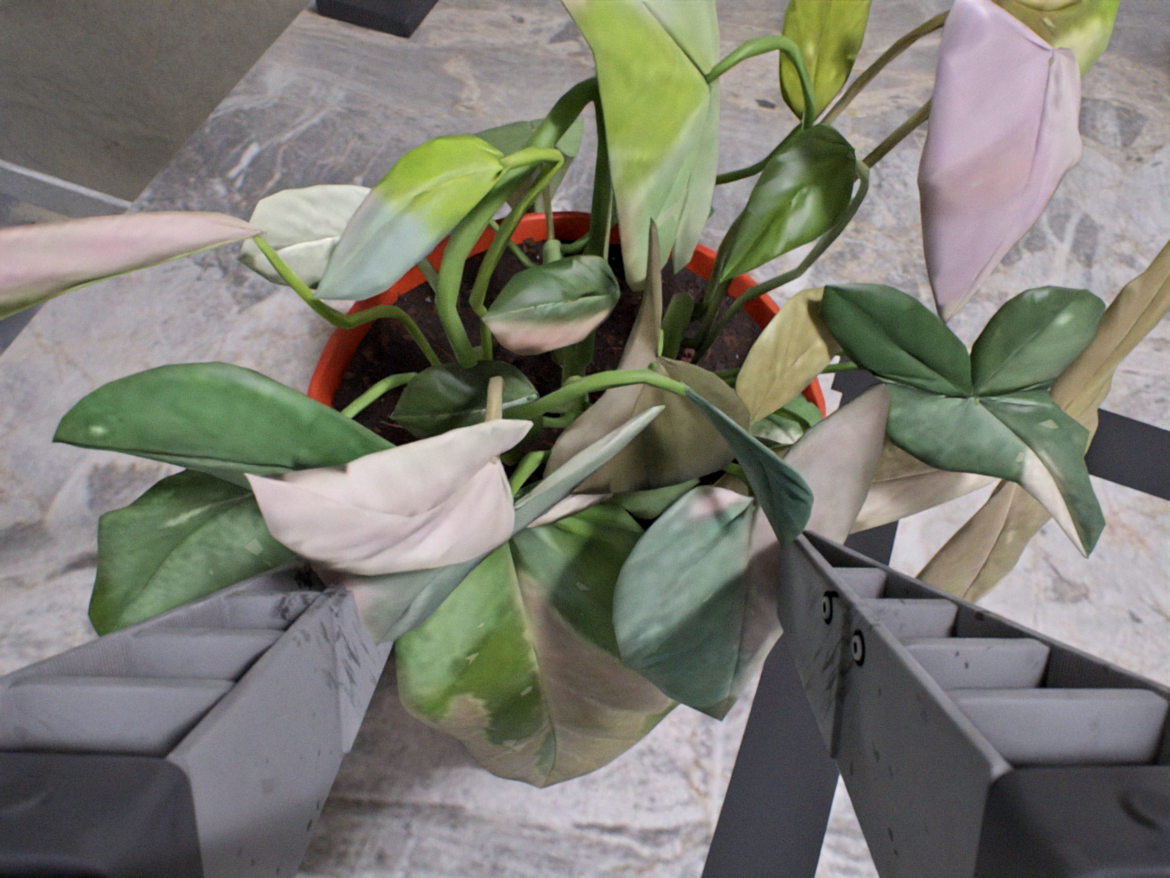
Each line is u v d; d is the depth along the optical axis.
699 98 0.131
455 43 0.493
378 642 0.128
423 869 0.291
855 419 0.146
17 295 0.116
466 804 0.301
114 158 1.307
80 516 0.348
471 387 0.150
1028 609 0.340
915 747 0.088
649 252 0.122
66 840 0.061
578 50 0.493
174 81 1.102
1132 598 0.344
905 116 0.475
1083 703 0.085
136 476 0.357
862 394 0.146
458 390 0.150
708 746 0.312
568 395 0.121
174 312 0.398
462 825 0.298
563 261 0.132
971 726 0.078
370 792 0.302
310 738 0.102
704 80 0.131
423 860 0.292
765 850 0.296
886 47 0.503
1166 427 0.383
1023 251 0.430
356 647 0.119
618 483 0.146
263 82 0.474
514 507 0.118
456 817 0.299
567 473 0.118
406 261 0.108
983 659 0.099
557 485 0.118
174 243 0.120
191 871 0.071
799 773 0.308
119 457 0.361
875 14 0.517
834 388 0.387
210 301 0.401
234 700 0.081
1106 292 0.419
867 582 0.125
